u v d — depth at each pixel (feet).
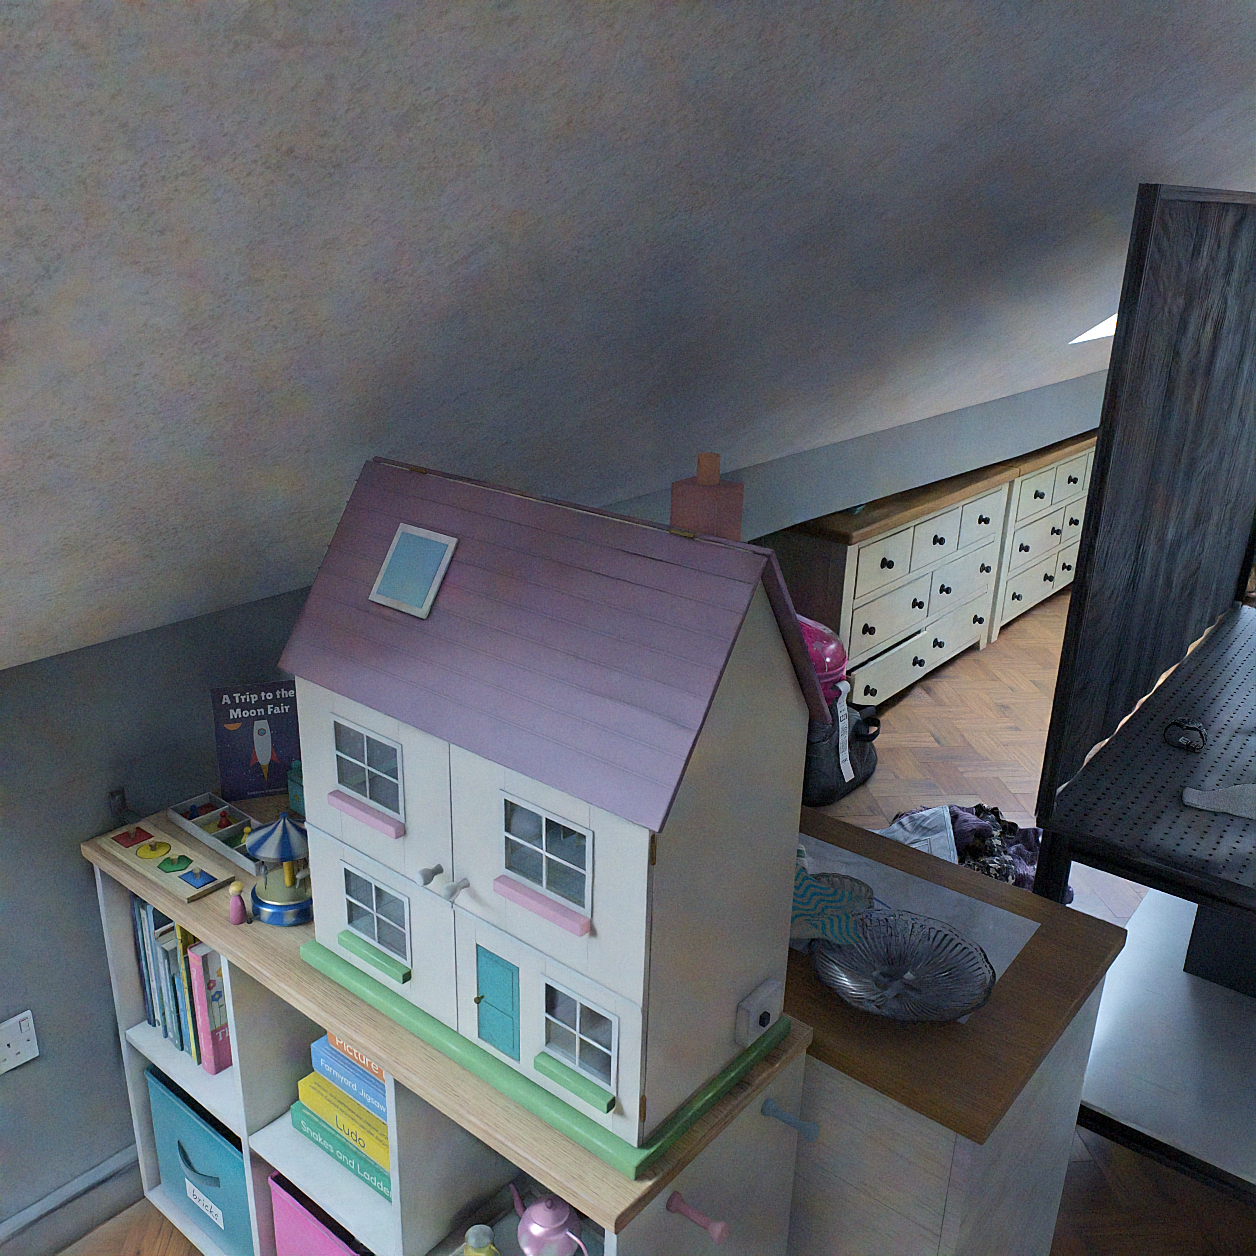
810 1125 4.567
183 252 3.069
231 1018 5.507
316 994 4.955
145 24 2.274
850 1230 5.141
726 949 4.260
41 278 2.882
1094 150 6.218
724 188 4.358
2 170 2.465
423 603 4.379
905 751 13.117
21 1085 6.320
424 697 4.251
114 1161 6.882
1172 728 7.831
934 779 12.496
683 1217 4.365
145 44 2.323
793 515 11.266
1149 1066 7.267
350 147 2.982
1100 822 6.606
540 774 3.873
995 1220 5.225
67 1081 6.537
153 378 3.639
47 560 4.636
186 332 3.468
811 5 3.408
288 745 6.491
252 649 6.785
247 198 2.978
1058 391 16.084
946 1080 4.759
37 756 5.927
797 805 4.429
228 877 5.710
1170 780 7.115
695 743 3.616
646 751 3.683
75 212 2.707
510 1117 4.325
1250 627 9.781
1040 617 17.522
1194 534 8.425
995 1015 5.149
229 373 3.854
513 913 4.206
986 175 5.732
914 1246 4.926
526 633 4.089
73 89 2.344
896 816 11.287
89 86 2.357
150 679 6.318
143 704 6.322
